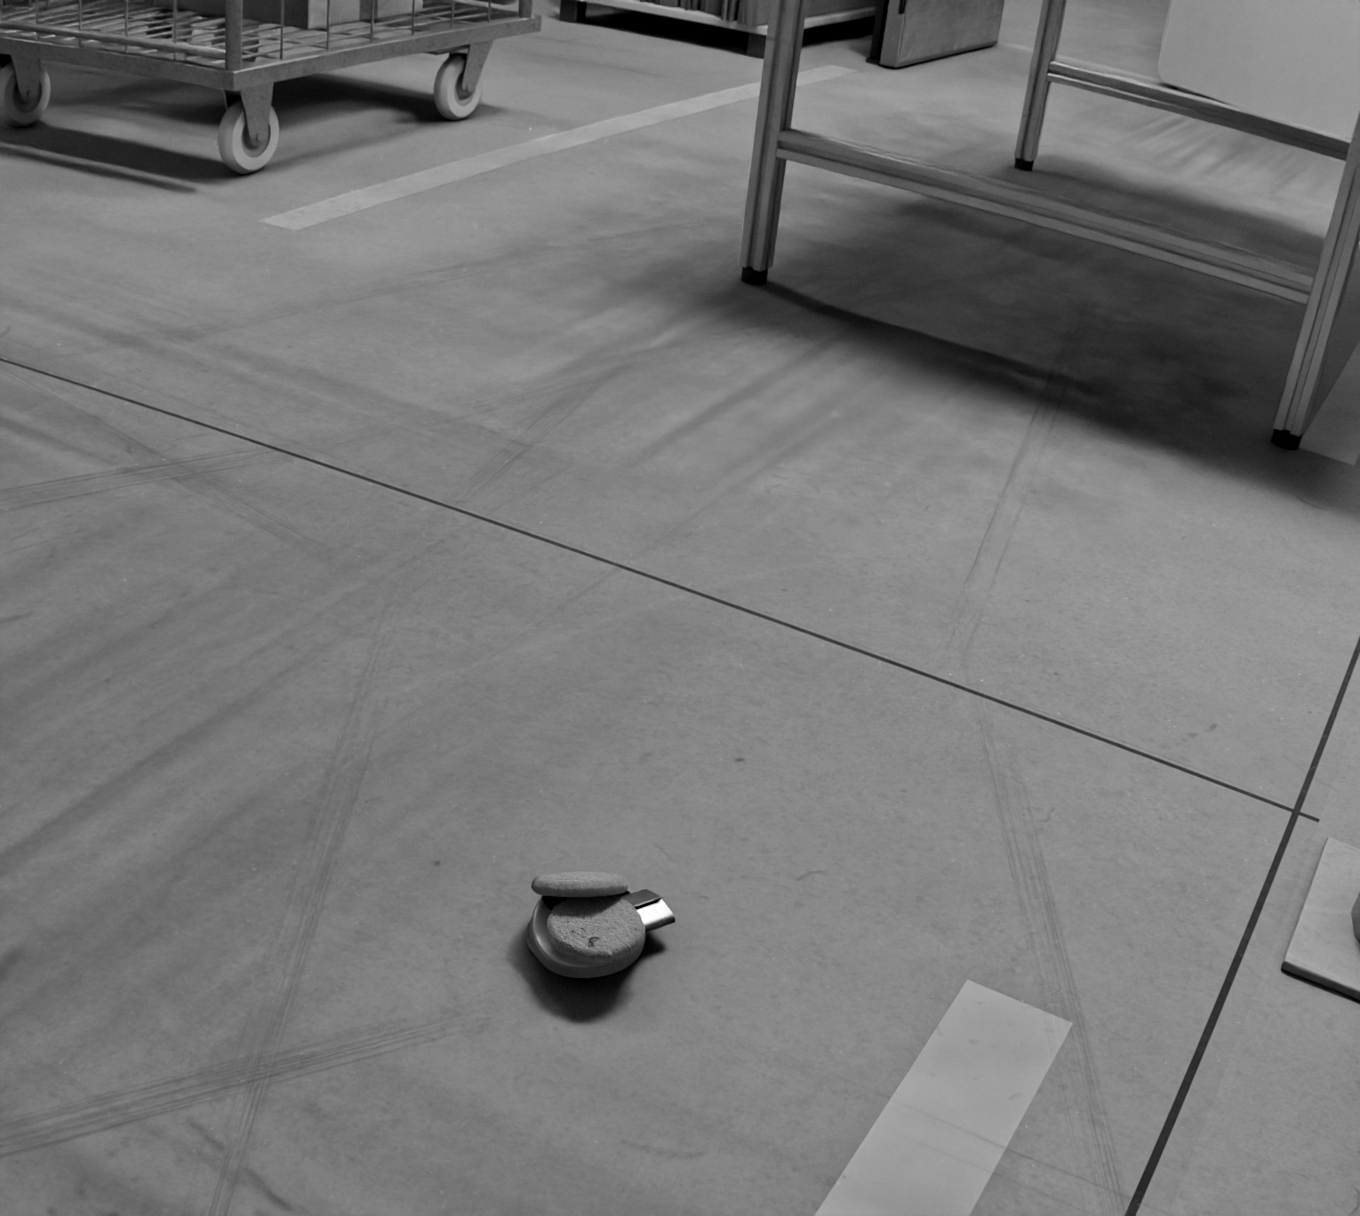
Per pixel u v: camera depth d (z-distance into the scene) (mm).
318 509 1497
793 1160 918
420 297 2009
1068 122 3509
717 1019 1005
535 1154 898
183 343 1809
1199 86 4083
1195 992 1080
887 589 1497
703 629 1395
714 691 1315
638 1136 919
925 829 1195
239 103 2340
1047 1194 919
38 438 1567
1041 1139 954
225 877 1056
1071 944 1107
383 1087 924
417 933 1035
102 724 1178
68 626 1284
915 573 1531
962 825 1205
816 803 1205
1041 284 2379
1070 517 1684
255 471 1550
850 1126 945
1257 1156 961
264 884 1055
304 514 1486
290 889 1054
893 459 1748
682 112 3072
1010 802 1238
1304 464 1914
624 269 2188
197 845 1078
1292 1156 964
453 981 1003
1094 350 2153
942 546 1586
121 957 981
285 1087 914
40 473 1503
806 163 2066
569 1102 934
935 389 1943
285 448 1600
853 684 1350
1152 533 1679
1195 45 4046
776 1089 962
